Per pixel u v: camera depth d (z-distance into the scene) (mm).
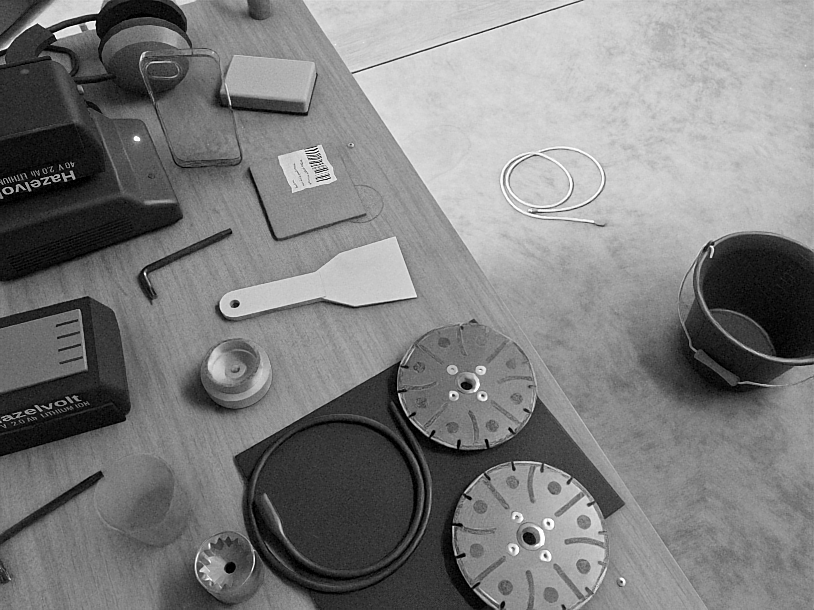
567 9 2311
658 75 2157
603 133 2027
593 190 1917
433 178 1927
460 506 588
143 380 658
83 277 715
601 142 2009
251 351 651
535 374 670
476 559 567
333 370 667
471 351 663
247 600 562
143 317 693
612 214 1875
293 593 566
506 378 649
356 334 688
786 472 1521
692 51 2217
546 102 2087
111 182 692
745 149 2006
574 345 1670
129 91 833
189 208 763
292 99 822
